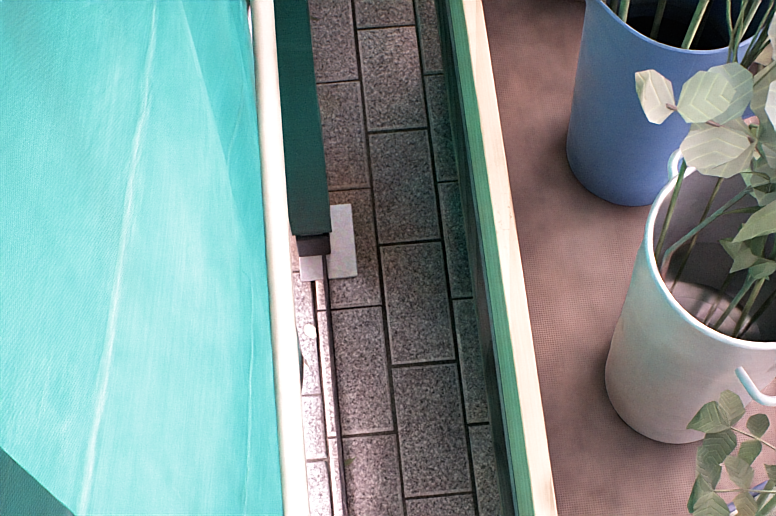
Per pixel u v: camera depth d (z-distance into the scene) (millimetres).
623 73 816
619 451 922
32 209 431
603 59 824
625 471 917
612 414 932
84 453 524
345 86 2080
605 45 809
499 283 894
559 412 933
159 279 650
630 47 785
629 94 833
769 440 925
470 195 1670
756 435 606
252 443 1062
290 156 1647
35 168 431
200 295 780
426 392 1896
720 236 827
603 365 945
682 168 697
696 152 550
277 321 1001
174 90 682
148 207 615
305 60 1437
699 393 795
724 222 810
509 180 1000
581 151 955
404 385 1900
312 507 1834
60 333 476
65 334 483
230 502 952
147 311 624
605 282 969
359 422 1879
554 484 914
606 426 929
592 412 933
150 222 622
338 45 2110
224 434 903
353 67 2095
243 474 1010
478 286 1624
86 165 495
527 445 835
